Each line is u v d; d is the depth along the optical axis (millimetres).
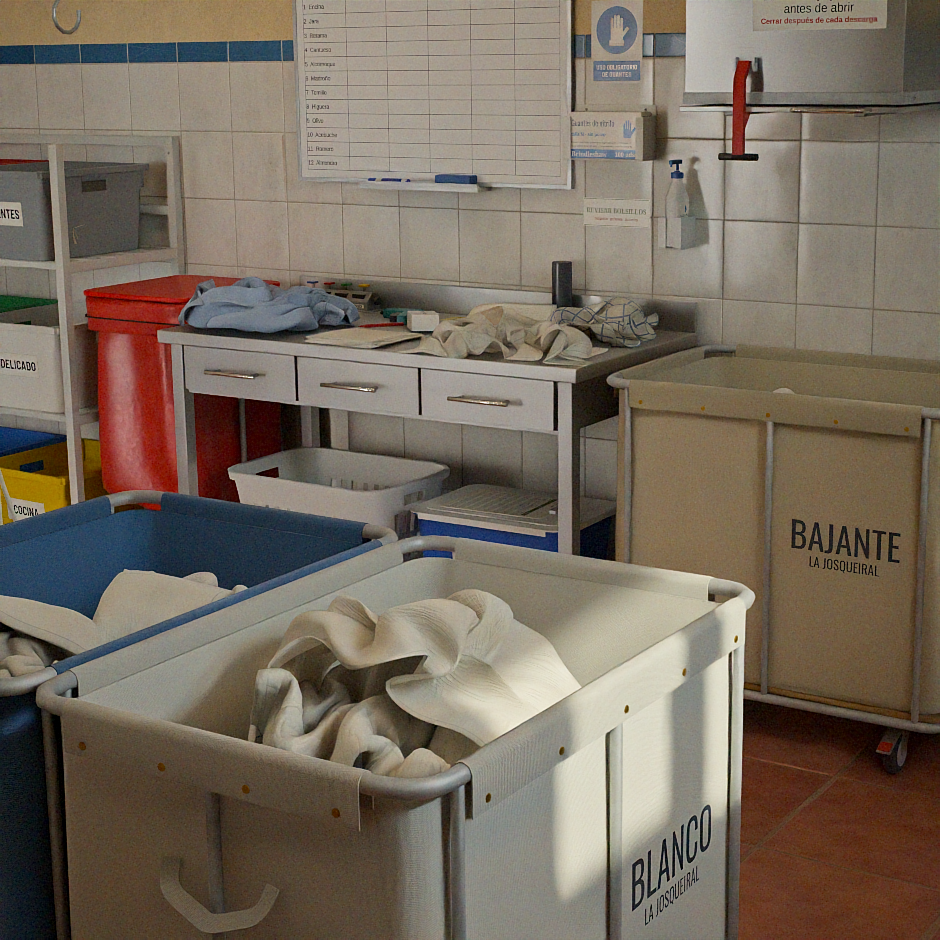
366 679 2418
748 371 4611
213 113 5466
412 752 2182
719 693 2507
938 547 3855
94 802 2163
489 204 4998
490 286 5048
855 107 3787
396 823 1914
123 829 2144
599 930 2268
